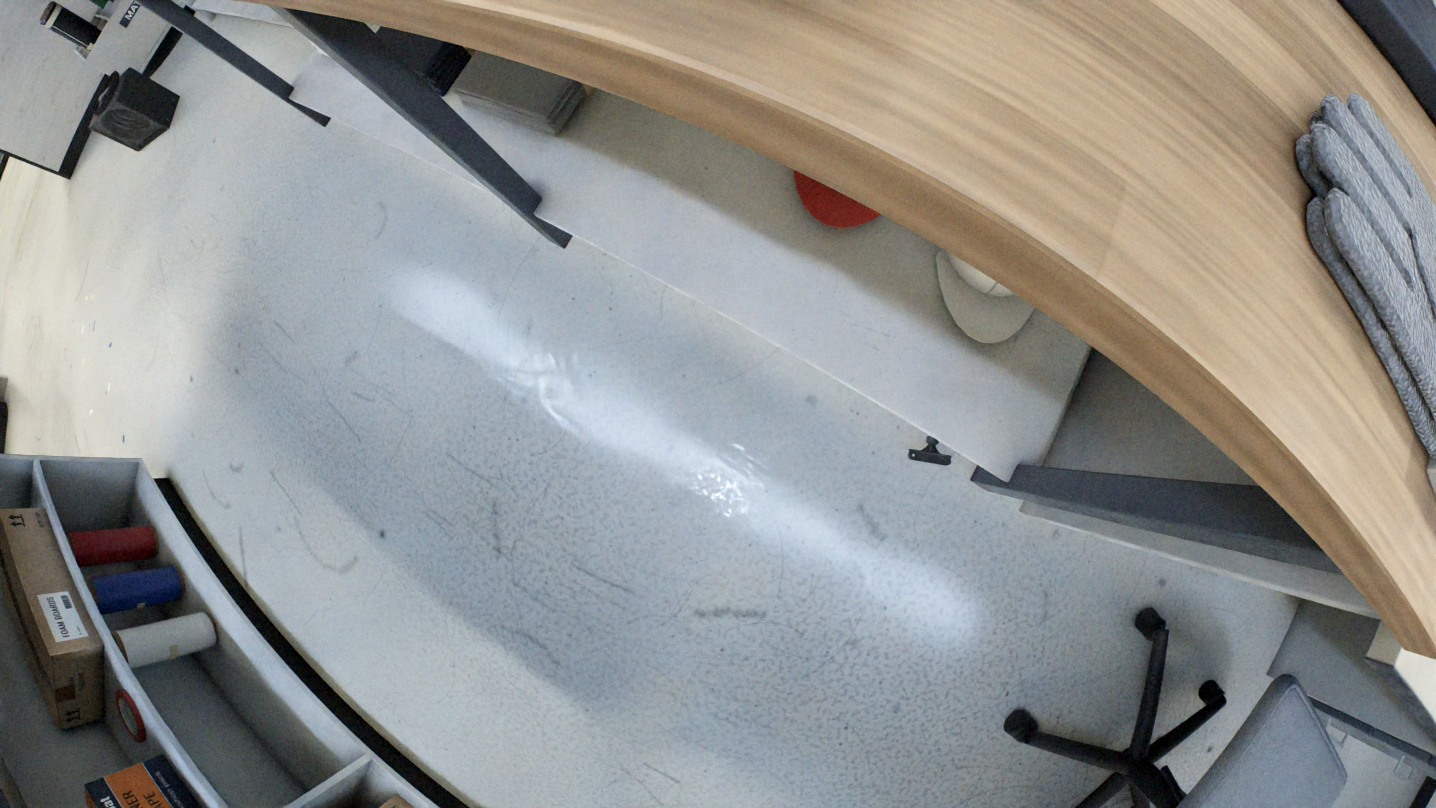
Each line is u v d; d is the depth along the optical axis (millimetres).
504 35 157
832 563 859
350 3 178
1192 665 684
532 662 929
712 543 897
